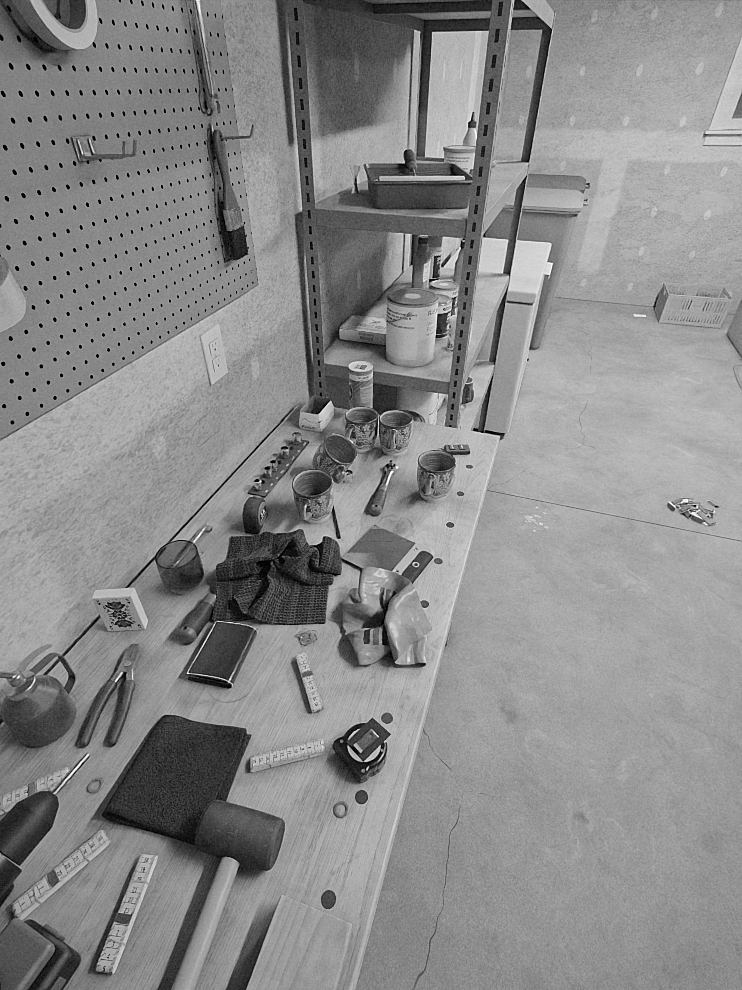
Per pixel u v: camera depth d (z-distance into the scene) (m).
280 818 0.669
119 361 0.893
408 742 0.787
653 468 2.856
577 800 1.542
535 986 1.234
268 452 1.394
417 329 1.549
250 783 0.741
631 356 4.009
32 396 0.752
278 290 1.408
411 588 0.910
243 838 0.639
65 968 0.568
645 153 4.256
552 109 4.277
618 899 1.363
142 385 0.990
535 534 2.436
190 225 0.994
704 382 3.666
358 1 1.443
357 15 1.453
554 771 1.605
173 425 1.101
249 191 1.192
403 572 1.032
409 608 0.906
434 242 2.183
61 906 0.635
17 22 0.641
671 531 2.459
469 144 1.779
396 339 1.583
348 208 1.372
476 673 1.864
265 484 1.274
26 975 0.530
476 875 1.398
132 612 0.913
